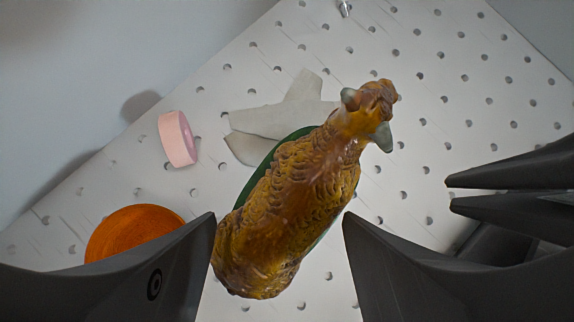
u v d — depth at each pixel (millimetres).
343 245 400
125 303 65
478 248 368
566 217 67
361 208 410
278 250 121
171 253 90
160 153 399
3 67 217
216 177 400
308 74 426
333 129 116
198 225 115
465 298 56
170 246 90
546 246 365
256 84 425
